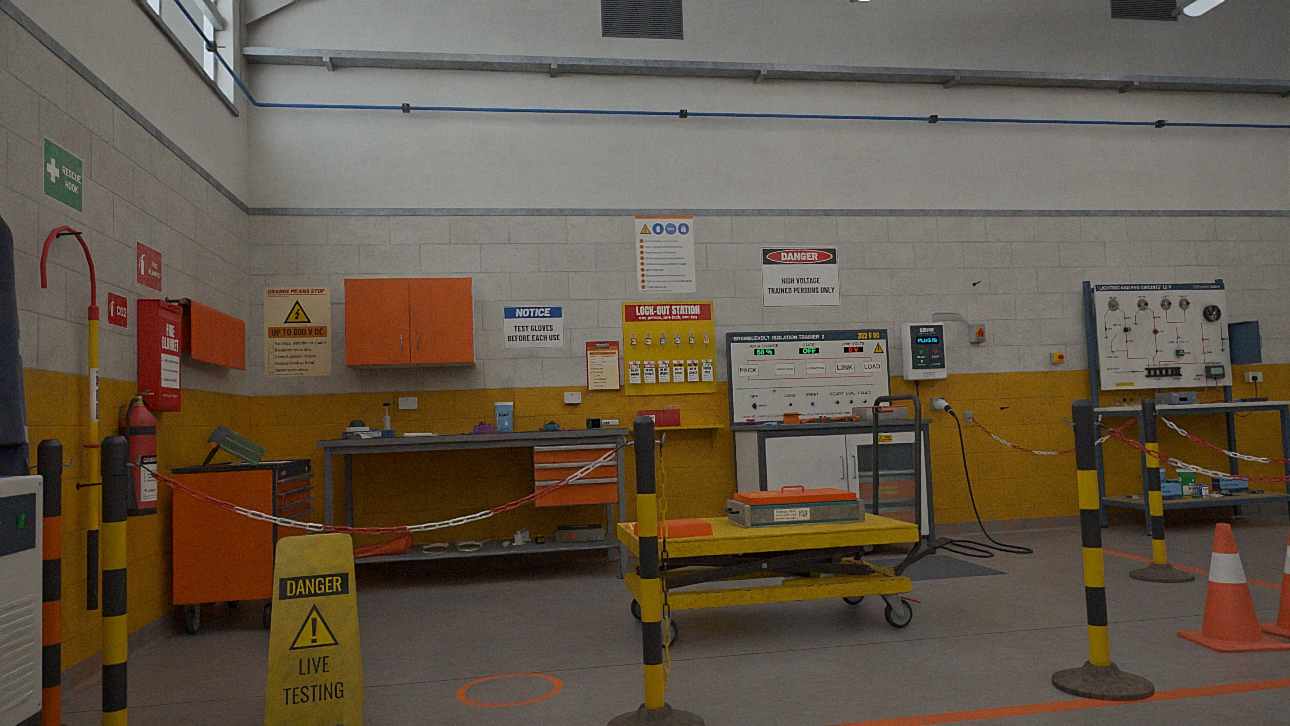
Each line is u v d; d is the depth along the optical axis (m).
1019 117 6.653
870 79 6.408
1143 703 2.659
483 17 6.020
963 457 6.024
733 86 6.288
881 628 3.712
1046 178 6.656
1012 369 6.500
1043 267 6.600
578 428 5.935
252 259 5.660
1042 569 4.915
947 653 3.291
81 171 3.403
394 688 3.120
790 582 3.731
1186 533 6.043
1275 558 4.972
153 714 2.930
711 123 6.242
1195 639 3.299
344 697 2.695
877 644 3.458
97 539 3.317
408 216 5.844
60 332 3.208
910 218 6.447
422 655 3.563
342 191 5.784
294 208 5.722
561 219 6.014
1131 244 6.739
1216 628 3.258
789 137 6.333
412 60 5.770
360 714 2.693
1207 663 3.038
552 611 4.311
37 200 3.074
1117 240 6.721
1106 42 6.824
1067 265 6.635
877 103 6.466
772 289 6.231
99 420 3.498
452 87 5.952
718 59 6.283
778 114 6.241
